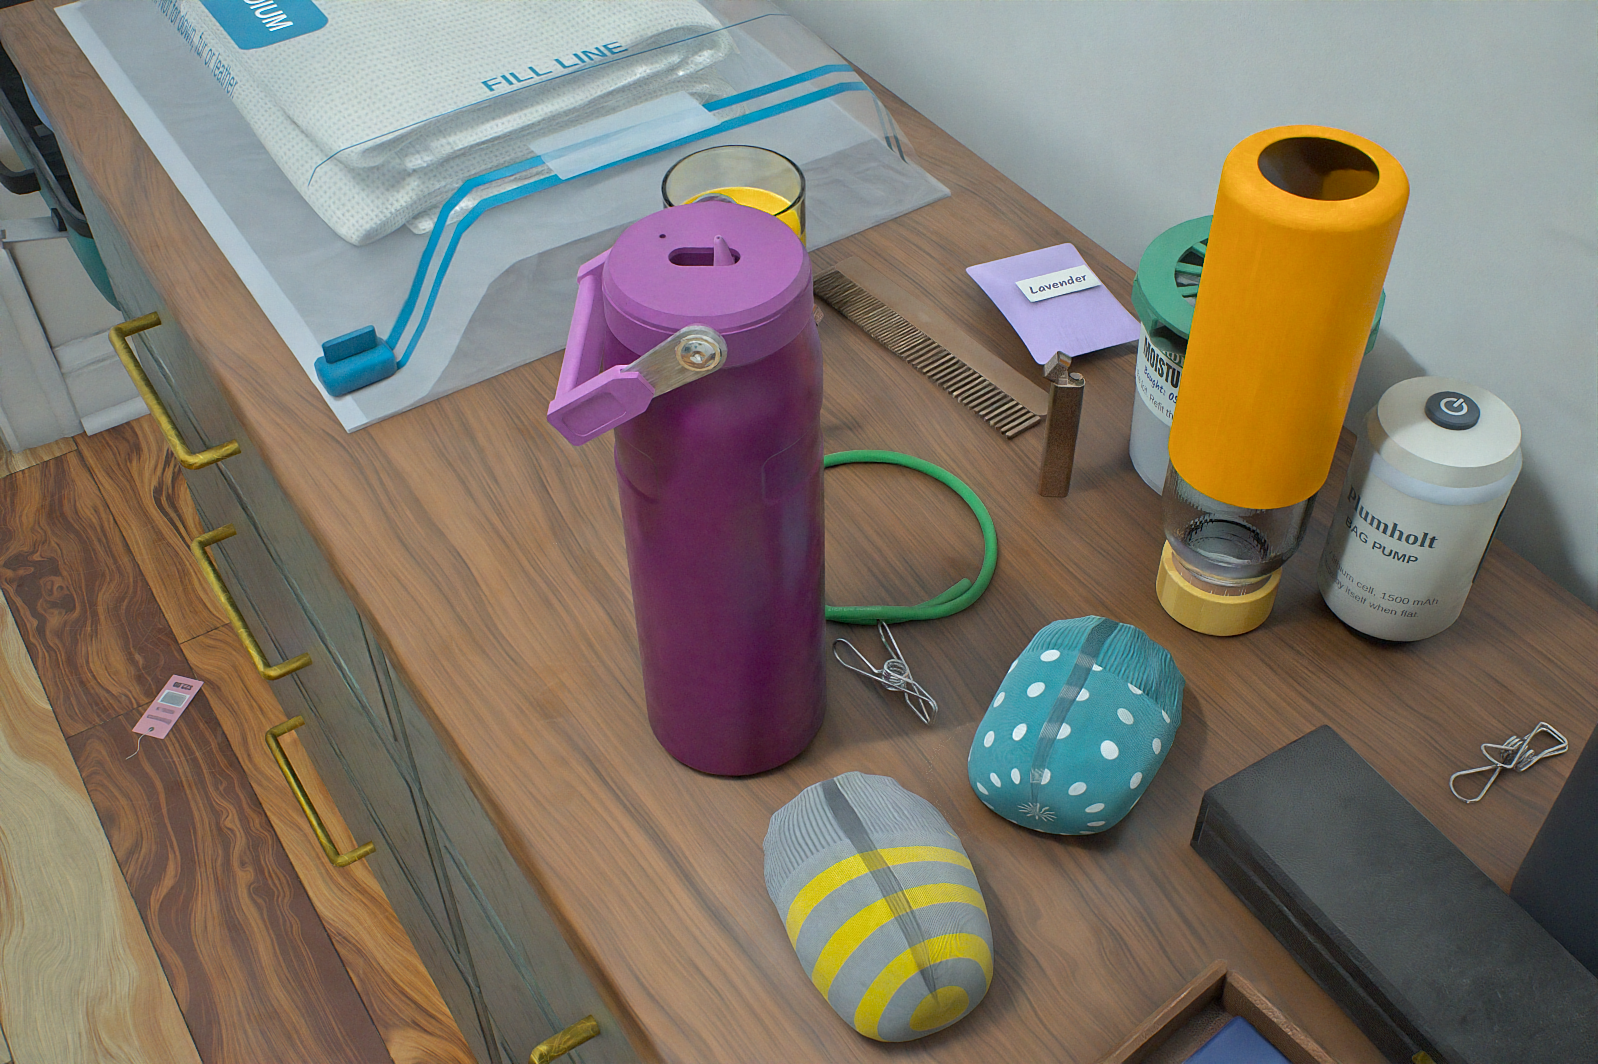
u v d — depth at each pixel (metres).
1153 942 0.654
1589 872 0.593
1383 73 0.802
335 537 0.820
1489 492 0.681
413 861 1.150
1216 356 0.658
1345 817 0.649
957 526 0.820
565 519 0.827
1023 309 0.914
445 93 0.966
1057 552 0.806
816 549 0.644
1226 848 0.661
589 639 0.770
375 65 0.991
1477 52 0.752
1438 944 0.609
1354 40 0.809
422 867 1.117
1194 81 0.916
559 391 0.571
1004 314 0.922
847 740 0.727
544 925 0.773
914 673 0.753
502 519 0.827
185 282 0.971
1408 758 0.716
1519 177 0.759
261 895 1.674
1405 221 0.827
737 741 0.691
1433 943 0.609
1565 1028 0.585
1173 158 0.956
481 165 0.989
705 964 0.649
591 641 0.769
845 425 0.874
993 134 1.099
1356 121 0.829
